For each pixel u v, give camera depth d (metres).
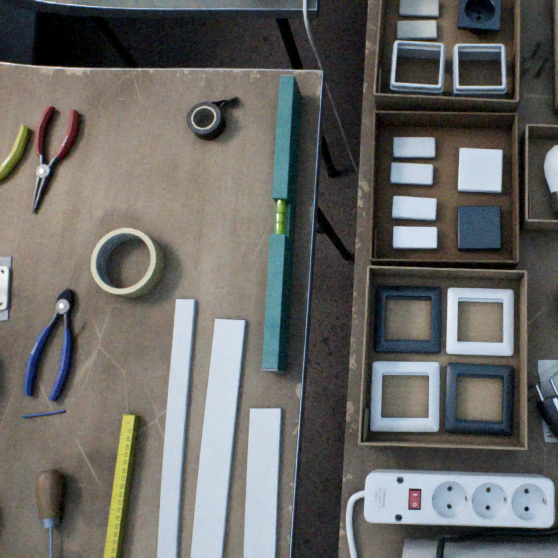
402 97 0.666
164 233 0.754
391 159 0.695
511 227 0.681
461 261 0.641
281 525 0.692
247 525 0.686
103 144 0.775
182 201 0.762
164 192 0.764
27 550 0.684
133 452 0.702
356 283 0.673
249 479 0.696
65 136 0.765
